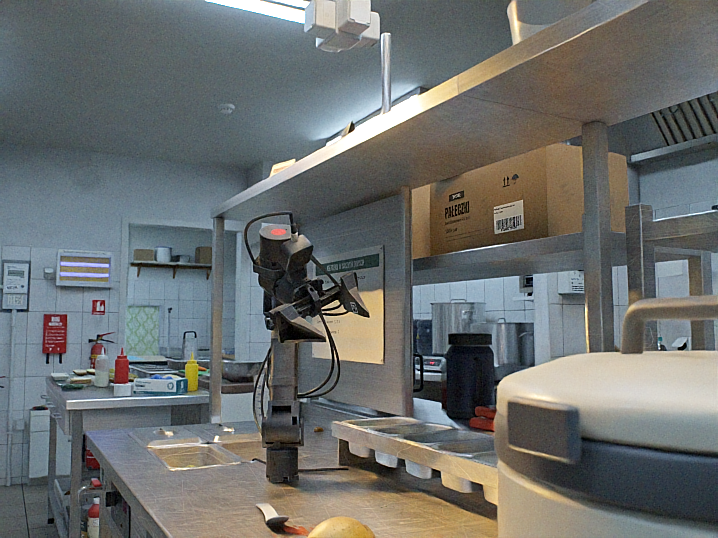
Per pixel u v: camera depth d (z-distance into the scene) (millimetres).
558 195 1303
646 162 3428
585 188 1068
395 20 3030
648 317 470
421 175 1453
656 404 329
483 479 962
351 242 1810
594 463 347
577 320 3195
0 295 4901
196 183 5720
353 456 1410
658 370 369
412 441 1147
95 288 5248
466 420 1643
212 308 1989
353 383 1762
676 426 317
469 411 1658
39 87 3857
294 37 3212
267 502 1095
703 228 949
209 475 1291
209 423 1961
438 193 1652
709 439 307
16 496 4500
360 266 1753
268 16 2989
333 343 1175
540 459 384
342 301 1062
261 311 5908
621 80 883
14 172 5030
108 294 5292
